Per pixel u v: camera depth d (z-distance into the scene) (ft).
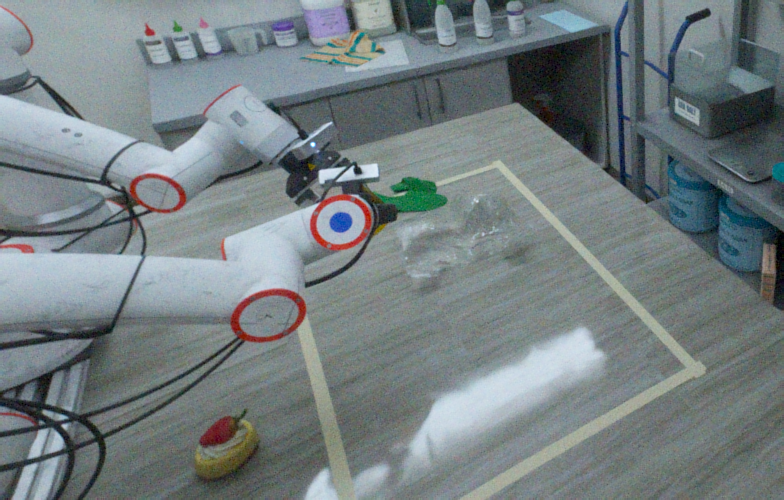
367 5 9.135
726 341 4.362
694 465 3.603
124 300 2.520
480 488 3.533
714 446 3.698
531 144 6.856
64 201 4.409
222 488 3.659
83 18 8.232
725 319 4.536
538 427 3.835
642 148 6.959
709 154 6.001
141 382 4.321
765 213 5.368
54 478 3.769
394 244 5.412
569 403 3.970
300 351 4.434
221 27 8.851
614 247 5.266
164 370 4.384
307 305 4.819
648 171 9.986
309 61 8.571
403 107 8.574
